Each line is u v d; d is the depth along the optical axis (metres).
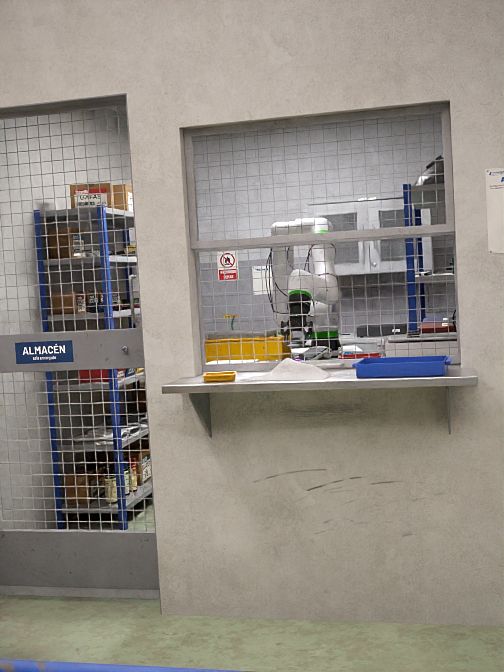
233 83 3.189
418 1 3.017
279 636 3.152
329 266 3.858
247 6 3.154
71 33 3.317
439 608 3.170
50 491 4.683
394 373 2.921
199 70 3.214
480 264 3.040
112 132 5.758
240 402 3.281
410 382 2.880
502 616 3.120
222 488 3.325
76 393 5.051
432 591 3.171
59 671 0.916
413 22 3.026
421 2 3.014
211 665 2.946
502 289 3.029
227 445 3.306
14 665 0.931
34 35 3.352
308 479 3.244
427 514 3.153
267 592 3.317
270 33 3.143
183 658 3.014
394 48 3.048
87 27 3.300
